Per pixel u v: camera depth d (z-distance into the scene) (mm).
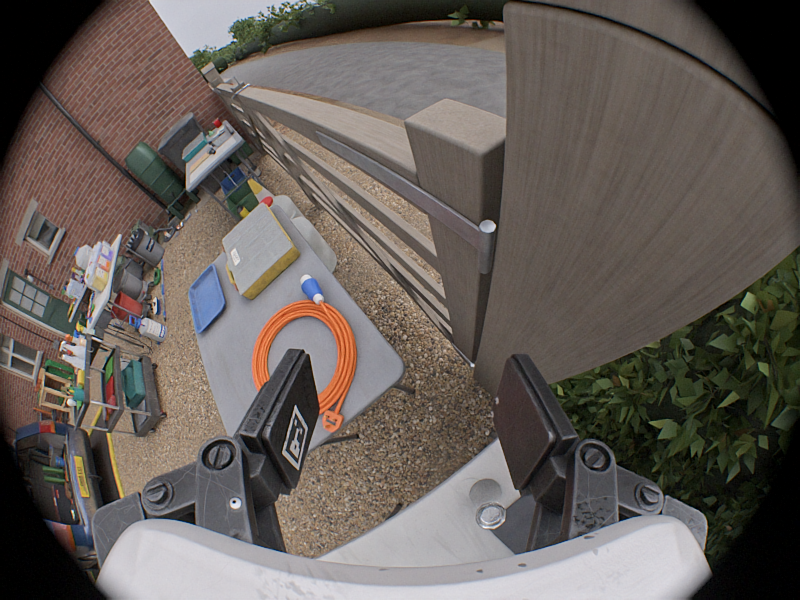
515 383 78
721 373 150
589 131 93
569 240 164
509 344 445
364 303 1582
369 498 1115
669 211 80
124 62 1118
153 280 2520
